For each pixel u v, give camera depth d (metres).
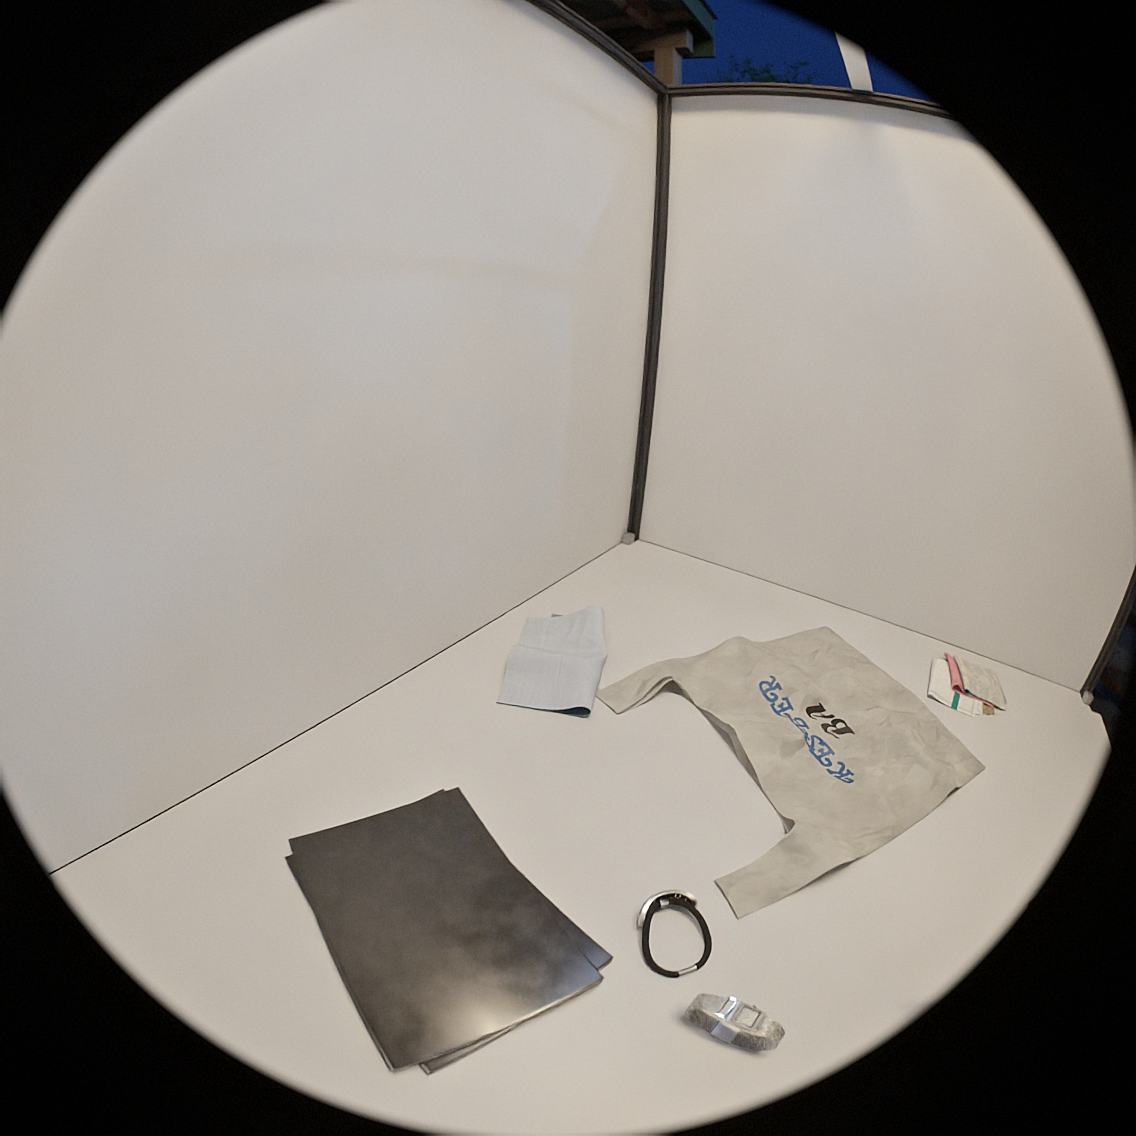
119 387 0.273
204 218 0.274
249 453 0.388
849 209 0.597
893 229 0.567
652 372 0.895
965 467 0.629
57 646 0.269
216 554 0.387
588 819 0.447
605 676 0.651
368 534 0.526
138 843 0.327
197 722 0.399
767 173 0.648
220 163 0.260
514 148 0.491
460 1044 0.226
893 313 0.624
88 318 0.231
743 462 0.870
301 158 0.313
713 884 0.375
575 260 0.656
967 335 0.558
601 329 0.759
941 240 0.523
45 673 0.260
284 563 0.450
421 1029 0.233
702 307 0.816
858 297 0.650
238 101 0.239
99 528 0.289
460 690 0.611
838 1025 0.224
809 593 0.866
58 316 0.209
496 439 0.646
